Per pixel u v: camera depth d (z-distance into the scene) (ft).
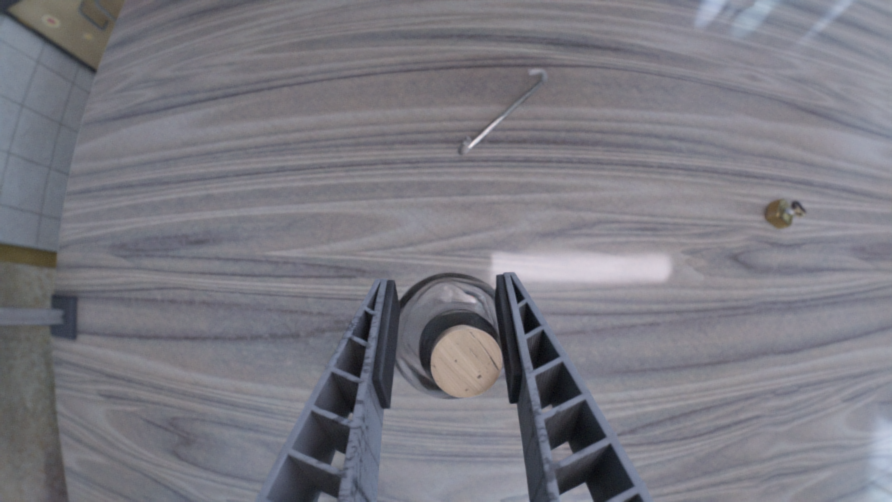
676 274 1.114
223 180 1.234
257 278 1.186
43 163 2.449
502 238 1.157
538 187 1.169
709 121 1.164
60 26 2.054
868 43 1.169
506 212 1.165
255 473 1.112
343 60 1.260
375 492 0.218
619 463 0.172
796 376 1.040
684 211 1.135
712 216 1.127
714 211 1.128
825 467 0.979
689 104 1.175
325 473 0.182
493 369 0.257
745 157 1.142
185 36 1.339
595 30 1.225
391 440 1.106
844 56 1.167
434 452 1.095
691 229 1.127
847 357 1.026
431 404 1.113
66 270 1.248
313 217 1.197
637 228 1.138
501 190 1.174
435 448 1.097
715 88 1.178
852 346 1.028
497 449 1.086
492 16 1.251
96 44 2.445
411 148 1.205
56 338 1.217
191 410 1.148
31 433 3.749
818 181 1.113
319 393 0.223
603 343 1.105
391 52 1.253
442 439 1.099
